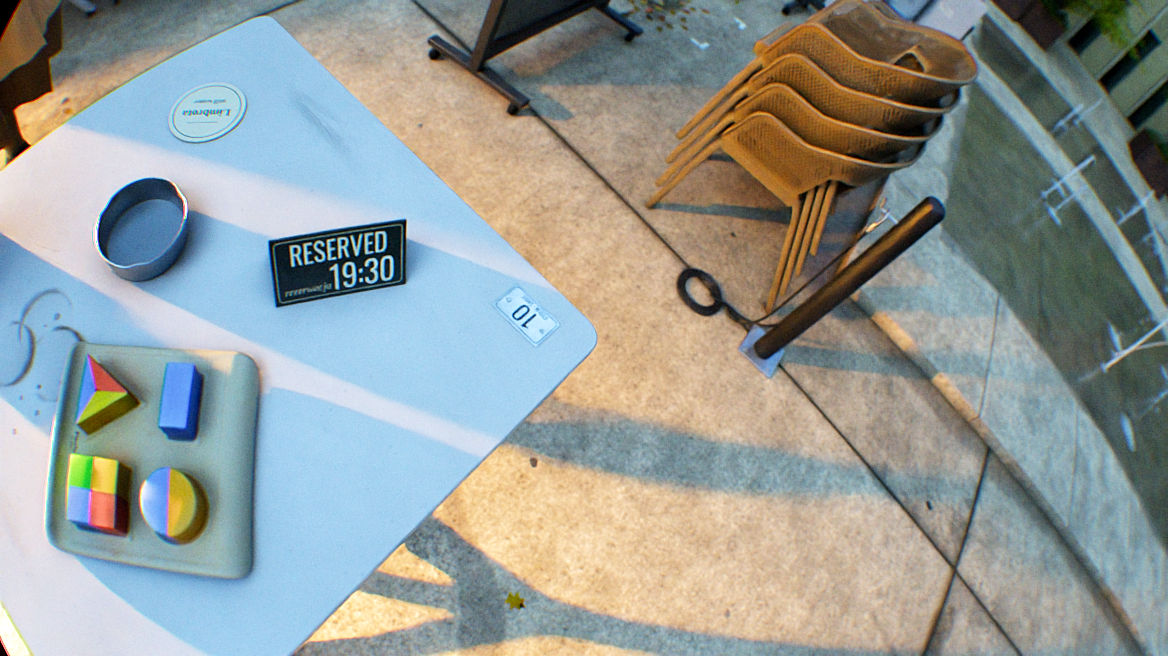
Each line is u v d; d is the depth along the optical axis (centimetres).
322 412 44.5
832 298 181.5
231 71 54.4
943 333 261.1
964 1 269.3
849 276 173.7
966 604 204.0
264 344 44.6
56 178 39.7
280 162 52.4
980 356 268.4
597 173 224.4
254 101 54.1
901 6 295.3
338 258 47.3
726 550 175.2
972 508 229.2
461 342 52.4
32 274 35.5
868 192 301.9
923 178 327.1
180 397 35.8
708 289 220.4
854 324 245.9
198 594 33.7
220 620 33.7
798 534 187.8
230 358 40.8
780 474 195.7
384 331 49.9
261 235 48.5
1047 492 249.0
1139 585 264.7
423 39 222.9
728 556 174.5
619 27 280.3
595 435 175.8
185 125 49.0
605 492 168.9
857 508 202.6
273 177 51.4
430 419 48.2
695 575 167.5
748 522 182.6
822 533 191.7
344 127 57.4
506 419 51.0
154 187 43.3
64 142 41.3
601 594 154.5
